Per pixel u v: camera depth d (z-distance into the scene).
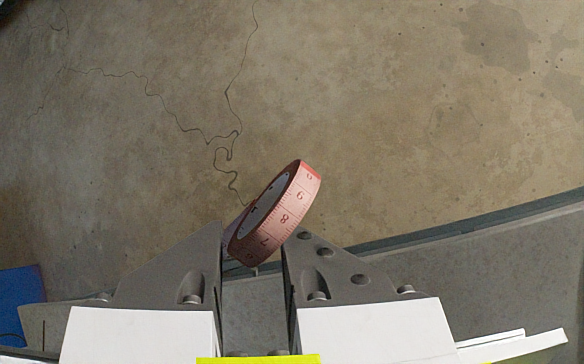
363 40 1.329
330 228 1.370
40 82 1.966
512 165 1.155
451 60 1.223
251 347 0.465
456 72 1.218
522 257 0.358
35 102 1.979
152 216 1.644
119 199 1.715
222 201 1.520
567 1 1.067
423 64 1.257
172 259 0.144
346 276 0.136
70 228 1.849
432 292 0.391
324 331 0.111
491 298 0.369
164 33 1.633
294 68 1.418
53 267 1.913
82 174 1.811
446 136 1.233
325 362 0.103
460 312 0.380
